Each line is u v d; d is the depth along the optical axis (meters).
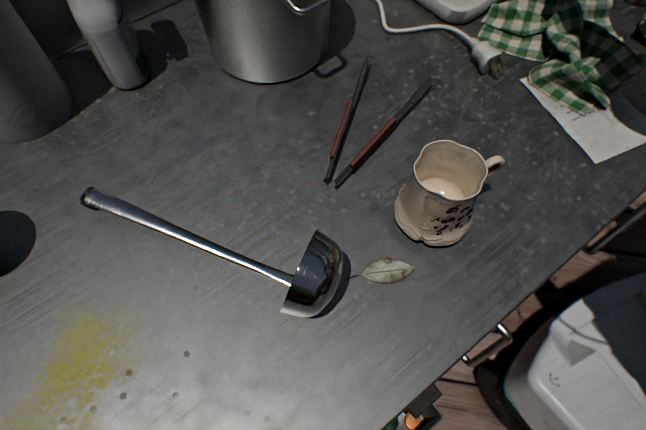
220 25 0.534
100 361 0.430
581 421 0.867
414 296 0.459
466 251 0.483
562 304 1.367
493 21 0.657
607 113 0.574
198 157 0.549
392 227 0.499
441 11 0.656
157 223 0.486
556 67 0.575
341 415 0.405
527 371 0.933
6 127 0.536
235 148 0.555
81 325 0.448
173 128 0.572
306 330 0.443
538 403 0.920
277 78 0.597
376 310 0.452
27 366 0.429
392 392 0.414
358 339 0.438
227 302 0.458
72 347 0.437
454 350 0.432
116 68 0.568
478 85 0.603
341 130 0.539
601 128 0.562
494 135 0.561
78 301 0.461
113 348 0.437
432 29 0.659
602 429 0.860
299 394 0.414
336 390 0.415
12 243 0.494
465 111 0.581
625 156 0.542
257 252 0.486
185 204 0.516
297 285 0.387
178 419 0.405
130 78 0.587
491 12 0.663
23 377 0.425
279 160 0.546
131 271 0.476
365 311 0.452
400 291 0.462
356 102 0.590
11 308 0.458
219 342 0.438
